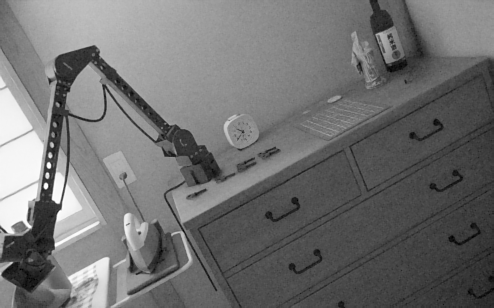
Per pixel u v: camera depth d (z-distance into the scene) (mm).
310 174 1357
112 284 1746
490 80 1442
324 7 1736
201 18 1637
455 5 1474
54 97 1254
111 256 1725
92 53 1293
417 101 1384
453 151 1460
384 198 1433
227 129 1623
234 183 1384
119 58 1598
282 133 1626
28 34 1516
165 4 1600
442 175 1467
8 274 1221
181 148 1454
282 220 1364
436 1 1547
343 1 1749
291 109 1782
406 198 1452
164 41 1622
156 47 1620
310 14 1728
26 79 1533
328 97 1787
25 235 1180
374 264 1470
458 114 1438
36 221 1194
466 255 1551
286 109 1777
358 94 1652
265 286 1393
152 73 1634
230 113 1728
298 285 1419
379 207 1434
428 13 1615
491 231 1556
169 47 1630
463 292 1578
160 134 1457
